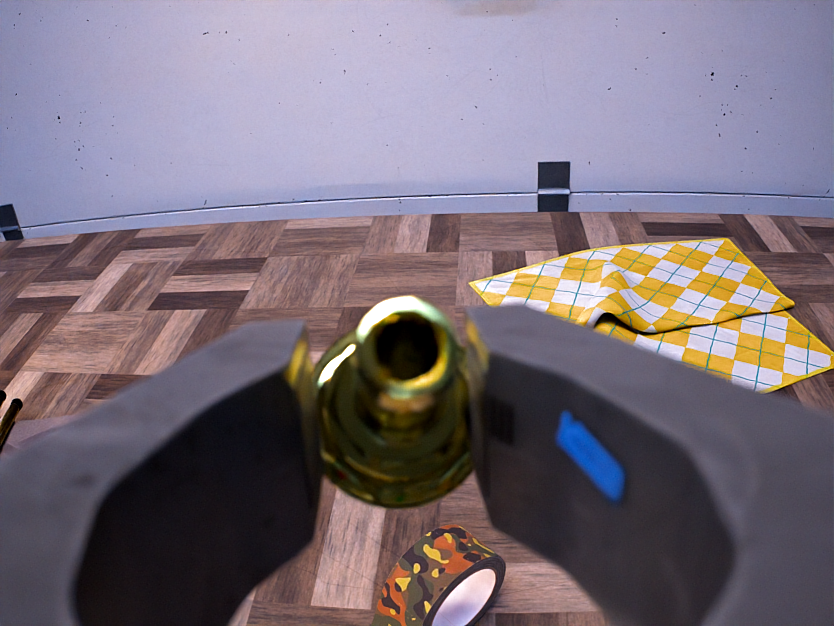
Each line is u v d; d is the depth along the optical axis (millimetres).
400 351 78
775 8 953
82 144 1188
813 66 1002
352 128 1154
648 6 986
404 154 1178
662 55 1033
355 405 93
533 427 73
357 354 60
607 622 330
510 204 1221
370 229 764
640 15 997
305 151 1184
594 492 65
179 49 1076
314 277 677
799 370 491
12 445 456
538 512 75
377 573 373
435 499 108
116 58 1085
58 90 1121
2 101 1132
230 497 68
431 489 106
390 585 311
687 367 66
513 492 78
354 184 1218
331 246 734
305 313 620
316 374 111
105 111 1147
